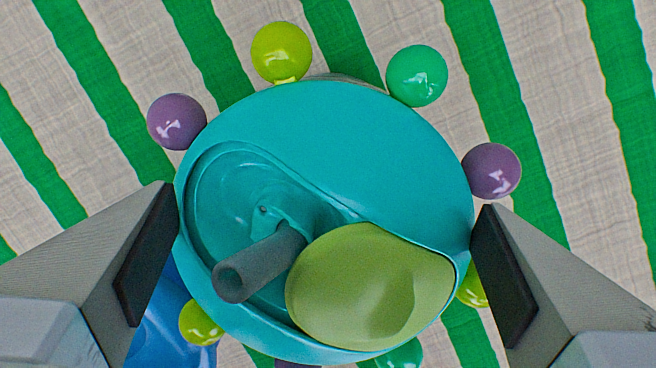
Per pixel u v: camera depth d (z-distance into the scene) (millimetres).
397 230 90
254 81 236
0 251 280
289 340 100
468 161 107
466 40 224
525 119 235
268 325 98
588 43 221
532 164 242
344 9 221
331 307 92
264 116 95
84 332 64
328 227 115
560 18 218
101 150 253
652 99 227
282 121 93
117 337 77
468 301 116
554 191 247
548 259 82
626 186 244
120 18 229
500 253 89
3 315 58
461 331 280
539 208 251
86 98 244
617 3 214
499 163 102
